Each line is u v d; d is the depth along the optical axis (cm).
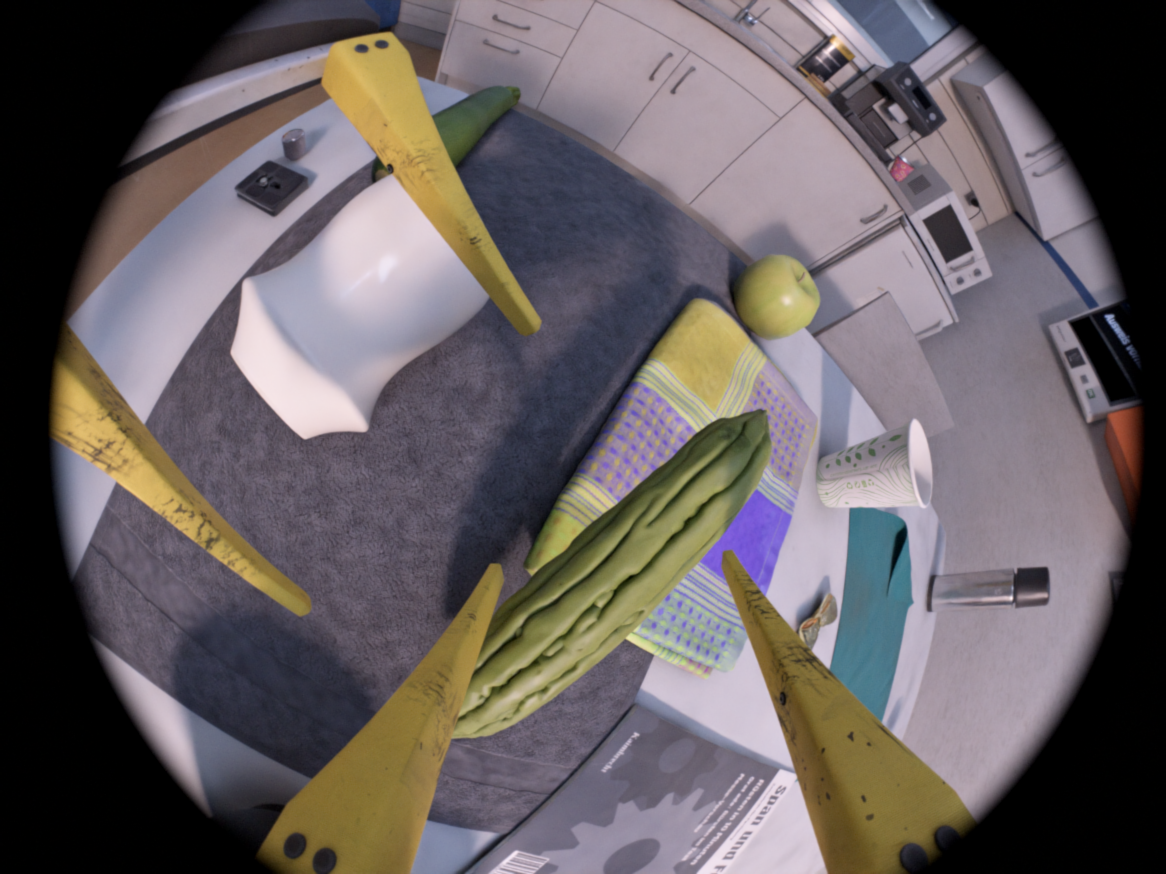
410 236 11.2
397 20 96.8
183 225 11.6
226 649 9.8
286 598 5.3
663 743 18.7
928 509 50.8
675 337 24.9
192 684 7.8
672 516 10.9
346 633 13.7
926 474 25.4
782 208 114.8
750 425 12.3
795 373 34.3
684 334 25.2
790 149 91.5
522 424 20.5
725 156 106.3
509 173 24.2
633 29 69.8
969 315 98.9
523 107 116.3
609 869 13.8
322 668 12.4
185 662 8.0
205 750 6.9
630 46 76.6
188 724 6.9
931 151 83.6
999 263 83.5
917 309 112.4
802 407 28.9
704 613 21.3
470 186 22.5
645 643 19.7
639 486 12.2
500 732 15.5
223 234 13.5
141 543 8.3
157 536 9.0
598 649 10.3
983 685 43.6
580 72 91.4
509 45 83.3
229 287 13.7
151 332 10.3
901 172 75.9
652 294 27.1
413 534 16.7
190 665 8.1
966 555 71.5
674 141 108.7
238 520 12.2
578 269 24.7
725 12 76.2
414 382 18.3
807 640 25.4
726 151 104.2
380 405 17.3
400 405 17.7
